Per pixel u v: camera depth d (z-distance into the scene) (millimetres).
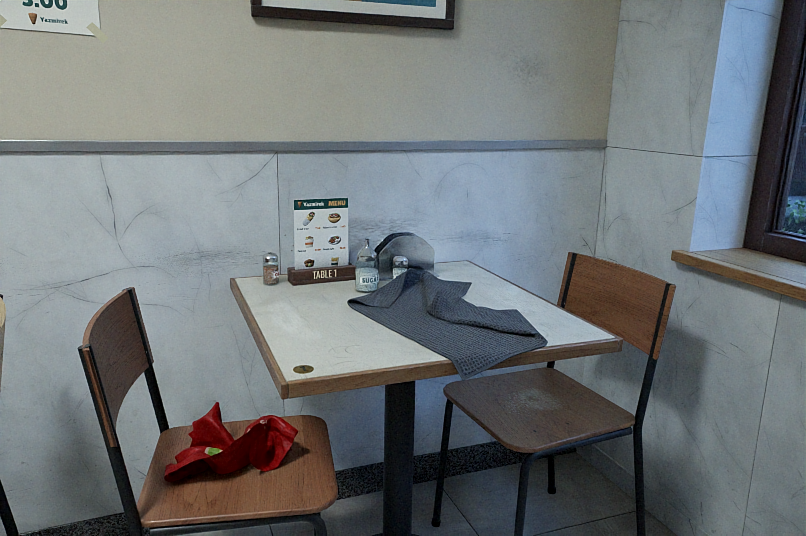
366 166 1849
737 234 1875
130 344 1446
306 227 1709
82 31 1525
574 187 2118
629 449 2123
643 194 1977
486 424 1625
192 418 1843
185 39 1607
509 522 1981
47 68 1520
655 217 1938
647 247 1977
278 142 1737
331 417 2000
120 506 1830
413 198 1924
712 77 1716
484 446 2229
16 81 1506
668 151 1873
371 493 2108
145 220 1673
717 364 1766
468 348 1295
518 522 1562
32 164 1555
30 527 1757
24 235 1585
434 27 1800
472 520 1985
